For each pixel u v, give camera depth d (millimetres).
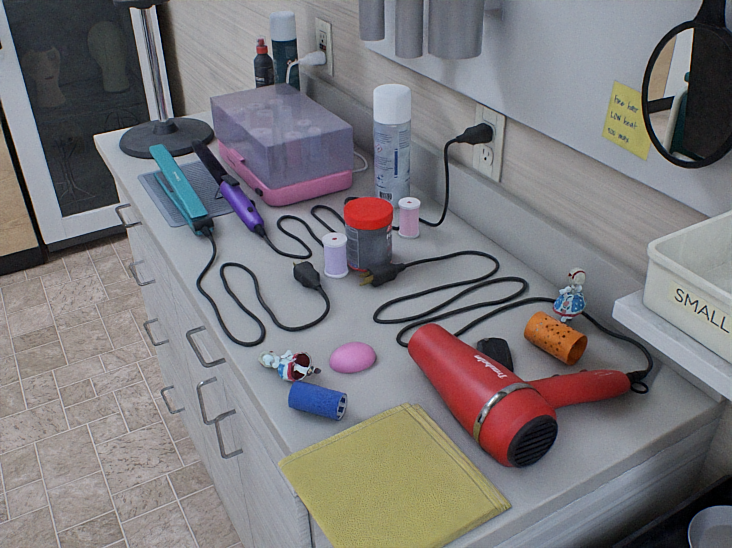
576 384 823
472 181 1169
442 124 1229
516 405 734
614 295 952
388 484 740
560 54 909
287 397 870
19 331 2421
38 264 2773
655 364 907
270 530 1215
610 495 810
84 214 2751
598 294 980
